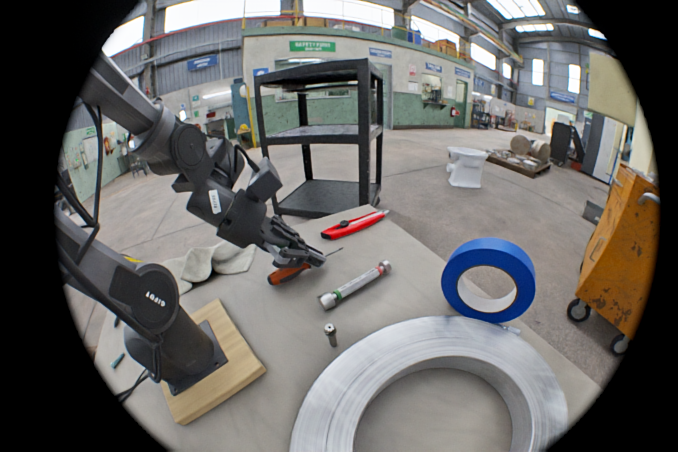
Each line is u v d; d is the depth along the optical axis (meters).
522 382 0.121
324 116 4.981
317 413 0.126
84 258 0.054
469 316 0.242
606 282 0.437
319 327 0.247
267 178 0.205
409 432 0.127
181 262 0.328
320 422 0.119
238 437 0.108
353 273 0.335
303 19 3.783
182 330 0.139
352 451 0.095
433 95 9.014
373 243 0.404
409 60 5.303
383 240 0.411
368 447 0.116
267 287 0.305
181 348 0.132
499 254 0.187
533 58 12.235
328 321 0.256
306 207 1.359
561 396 0.088
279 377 0.182
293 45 3.736
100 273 0.064
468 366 0.172
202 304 0.259
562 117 2.990
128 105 0.086
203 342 0.166
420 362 0.171
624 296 0.338
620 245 0.379
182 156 0.160
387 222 0.469
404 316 0.259
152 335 0.084
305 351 0.215
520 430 0.087
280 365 0.196
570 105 10.810
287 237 0.285
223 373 0.161
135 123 0.104
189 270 0.295
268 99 4.109
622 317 0.327
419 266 0.343
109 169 3.604
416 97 6.055
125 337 0.095
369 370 0.164
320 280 0.322
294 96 7.287
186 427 0.095
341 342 0.228
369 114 0.935
